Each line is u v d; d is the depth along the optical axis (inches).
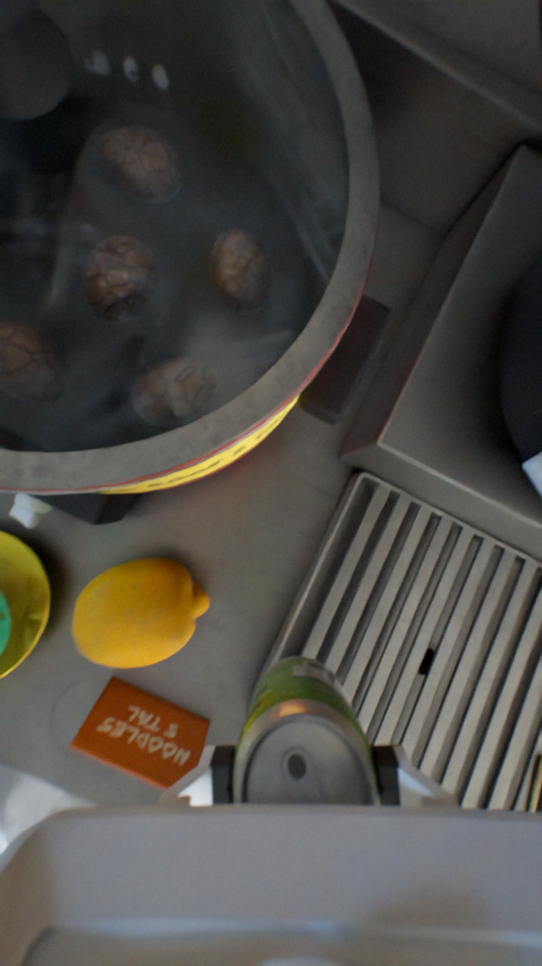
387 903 4.40
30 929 4.40
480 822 5.31
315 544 13.69
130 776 12.52
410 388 10.32
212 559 13.27
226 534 13.38
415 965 3.98
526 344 8.89
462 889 4.53
